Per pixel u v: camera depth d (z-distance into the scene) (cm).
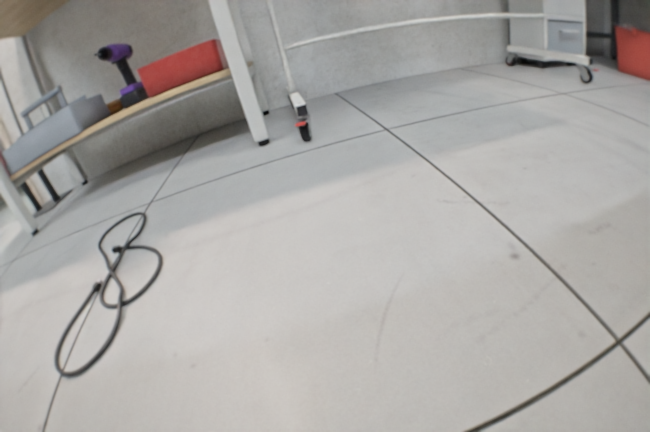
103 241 53.2
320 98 112.5
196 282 36.0
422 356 22.2
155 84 67.2
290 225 42.2
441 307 25.6
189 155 89.0
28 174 72.3
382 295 28.5
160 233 49.5
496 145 49.3
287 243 38.8
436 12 103.3
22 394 22.8
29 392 23.2
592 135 45.6
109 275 40.7
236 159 72.6
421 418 18.1
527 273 25.9
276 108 114.5
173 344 28.1
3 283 50.4
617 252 24.0
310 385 22.2
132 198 70.1
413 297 27.4
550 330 20.5
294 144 71.3
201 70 68.5
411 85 101.9
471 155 48.0
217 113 110.2
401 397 19.8
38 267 51.8
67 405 22.1
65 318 34.7
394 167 50.0
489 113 63.7
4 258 65.3
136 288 37.5
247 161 69.2
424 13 103.0
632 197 29.5
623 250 23.9
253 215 46.9
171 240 46.5
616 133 44.5
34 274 49.4
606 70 91.3
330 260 34.3
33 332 33.0
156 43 89.7
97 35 80.9
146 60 92.0
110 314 33.8
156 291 36.1
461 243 31.7
